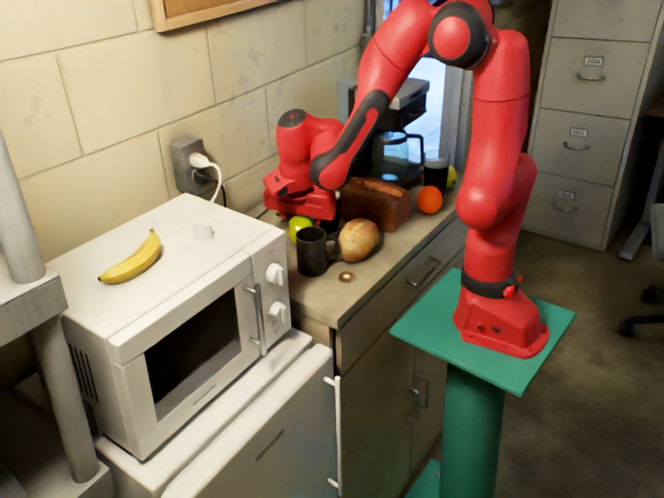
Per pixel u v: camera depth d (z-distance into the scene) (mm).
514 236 1369
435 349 1428
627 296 2969
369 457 1762
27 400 1309
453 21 1139
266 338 1347
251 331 1293
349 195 1719
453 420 1608
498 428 1603
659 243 2466
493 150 1249
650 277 3094
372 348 1595
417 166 1887
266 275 1282
